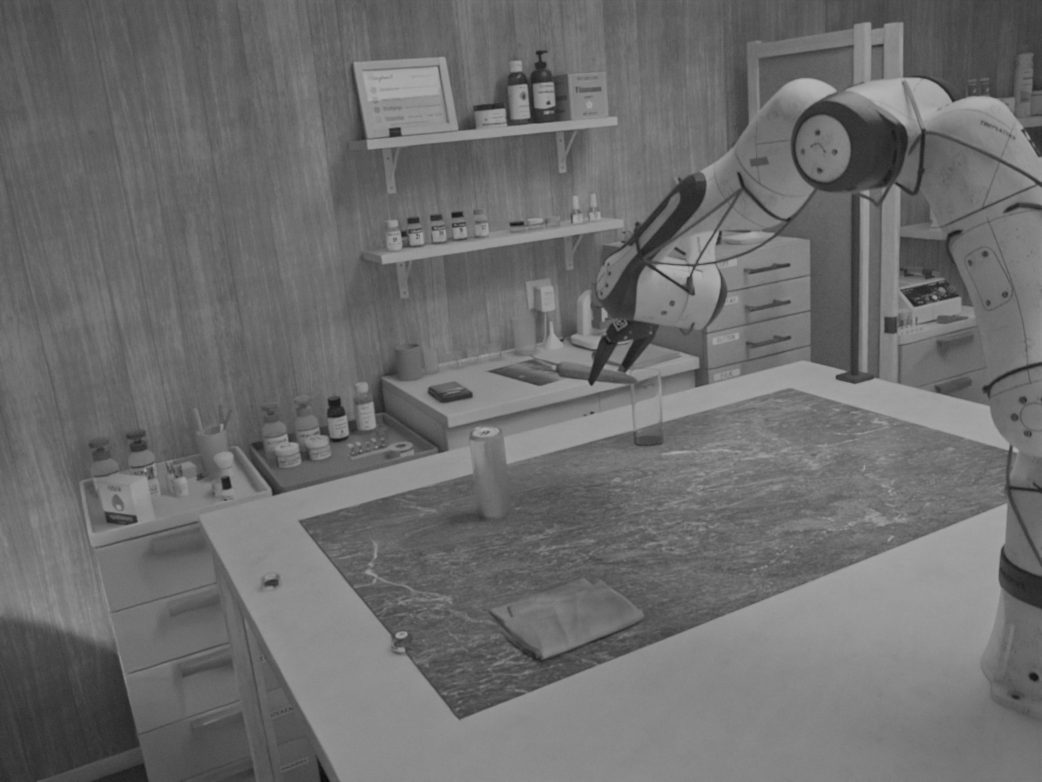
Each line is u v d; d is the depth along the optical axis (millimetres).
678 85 2812
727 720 995
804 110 1046
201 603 1967
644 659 1119
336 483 1778
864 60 2410
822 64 2546
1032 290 883
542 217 2691
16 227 2087
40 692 2314
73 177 2119
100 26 2083
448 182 2538
